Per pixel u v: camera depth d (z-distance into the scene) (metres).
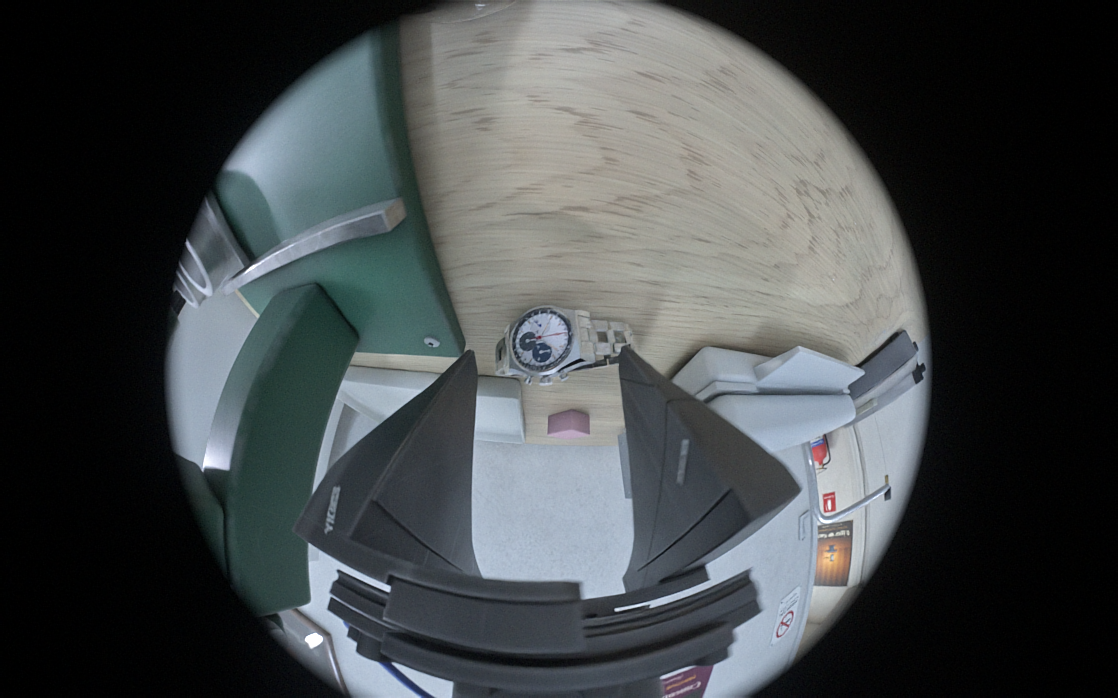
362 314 0.098
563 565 0.330
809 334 0.106
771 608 0.184
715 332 0.123
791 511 0.345
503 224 0.076
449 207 0.067
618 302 0.111
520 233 0.080
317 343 0.078
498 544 0.344
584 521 0.378
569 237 0.081
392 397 0.244
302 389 0.068
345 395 0.240
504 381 0.183
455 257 0.089
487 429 0.340
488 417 0.282
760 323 0.109
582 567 0.328
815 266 0.059
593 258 0.089
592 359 0.104
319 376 0.081
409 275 0.080
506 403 0.234
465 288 0.105
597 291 0.105
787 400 0.108
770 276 0.077
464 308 0.118
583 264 0.092
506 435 0.343
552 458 0.440
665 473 0.056
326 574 0.215
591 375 0.180
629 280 0.098
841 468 0.616
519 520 0.372
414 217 0.061
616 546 0.351
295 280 0.068
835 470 0.669
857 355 0.110
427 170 0.053
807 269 0.064
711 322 0.116
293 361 0.062
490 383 0.181
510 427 0.320
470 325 0.130
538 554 0.340
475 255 0.088
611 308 0.115
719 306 0.103
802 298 0.081
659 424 0.061
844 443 0.645
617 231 0.076
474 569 0.071
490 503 0.384
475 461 0.424
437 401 0.060
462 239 0.081
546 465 0.432
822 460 0.789
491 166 0.055
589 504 0.396
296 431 0.063
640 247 0.081
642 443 0.072
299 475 0.059
